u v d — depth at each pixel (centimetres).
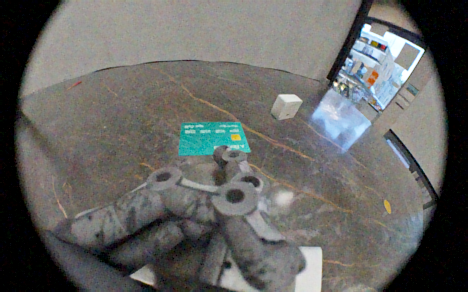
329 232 9.1
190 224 5.0
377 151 23.0
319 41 41.0
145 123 15.1
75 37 15.1
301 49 43.2
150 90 20.8
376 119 186.5
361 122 34.4
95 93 17.8
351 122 30.5
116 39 22.8
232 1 25.6
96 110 14.7
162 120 16.0
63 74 19.7
